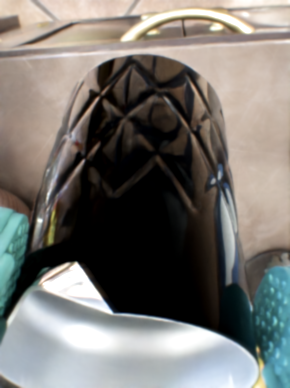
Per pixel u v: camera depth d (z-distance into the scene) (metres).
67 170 0.147
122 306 0.101
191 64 0.264
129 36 0.417
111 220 0.121
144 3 0.969
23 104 0.287
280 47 0.254
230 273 0.125
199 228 0.126
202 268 0.116
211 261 0.120
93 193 0.130
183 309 0.104
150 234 0.117
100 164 0.140
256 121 0.279
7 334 0.144
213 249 0.124
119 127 0.153
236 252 0.136
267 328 0.122
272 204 0.311
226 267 0.124
